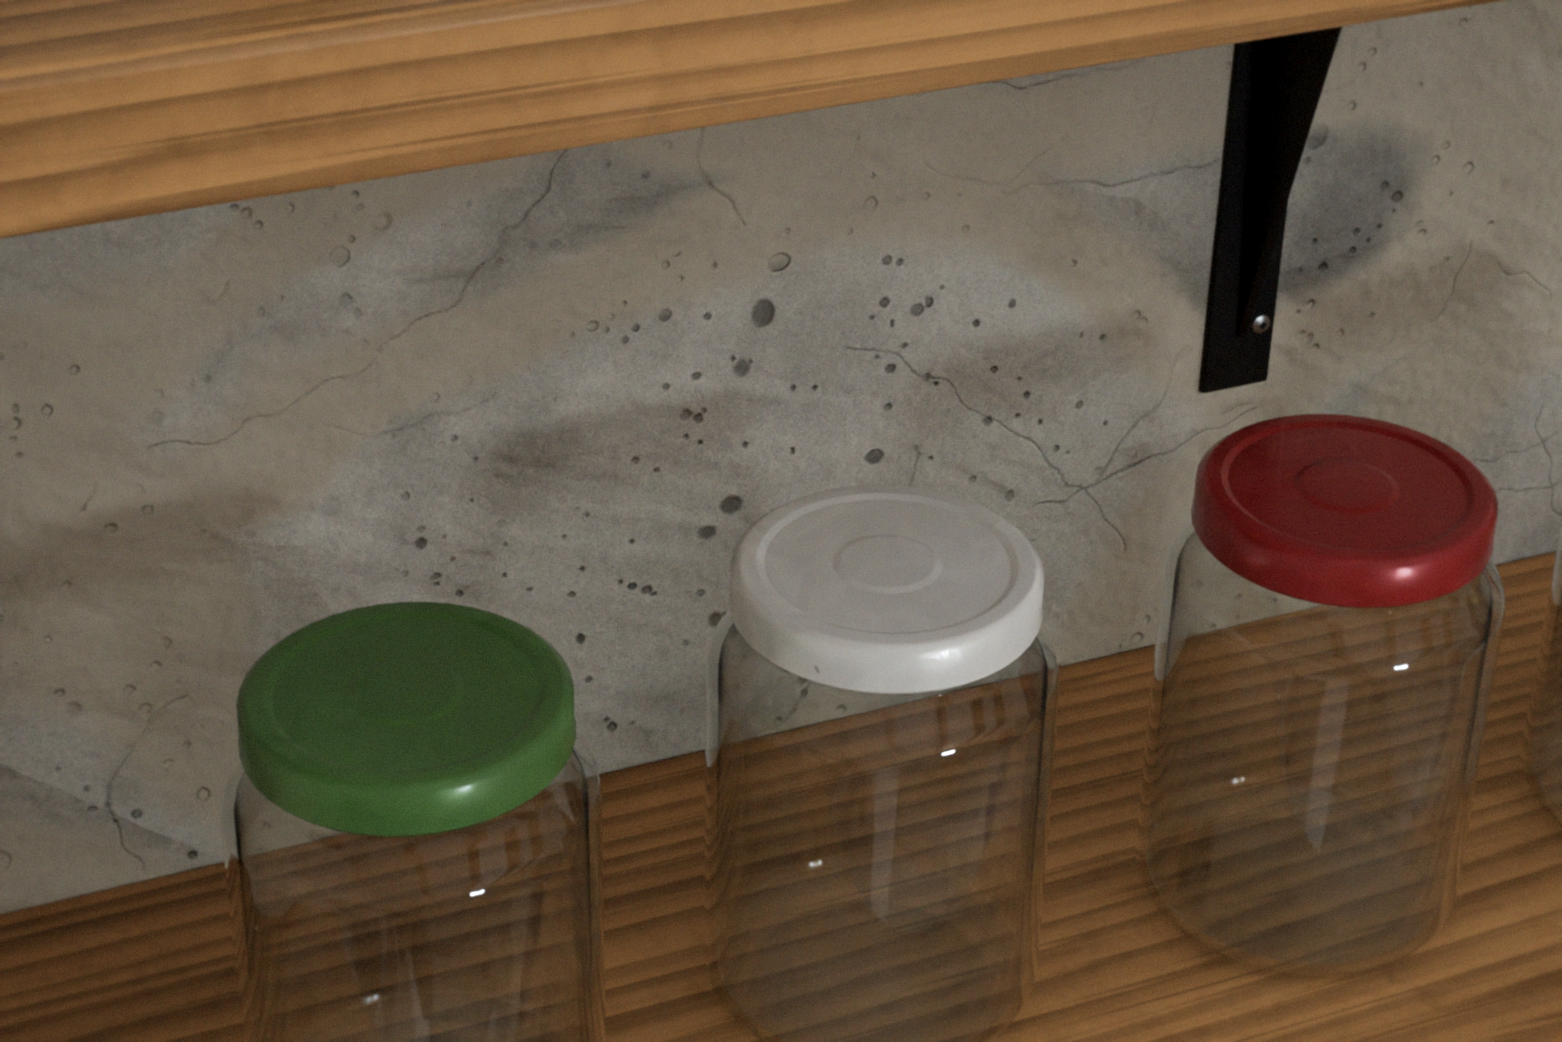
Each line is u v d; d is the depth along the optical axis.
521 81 0.491
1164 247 0.830
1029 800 0.836
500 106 0.492
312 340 0.739
